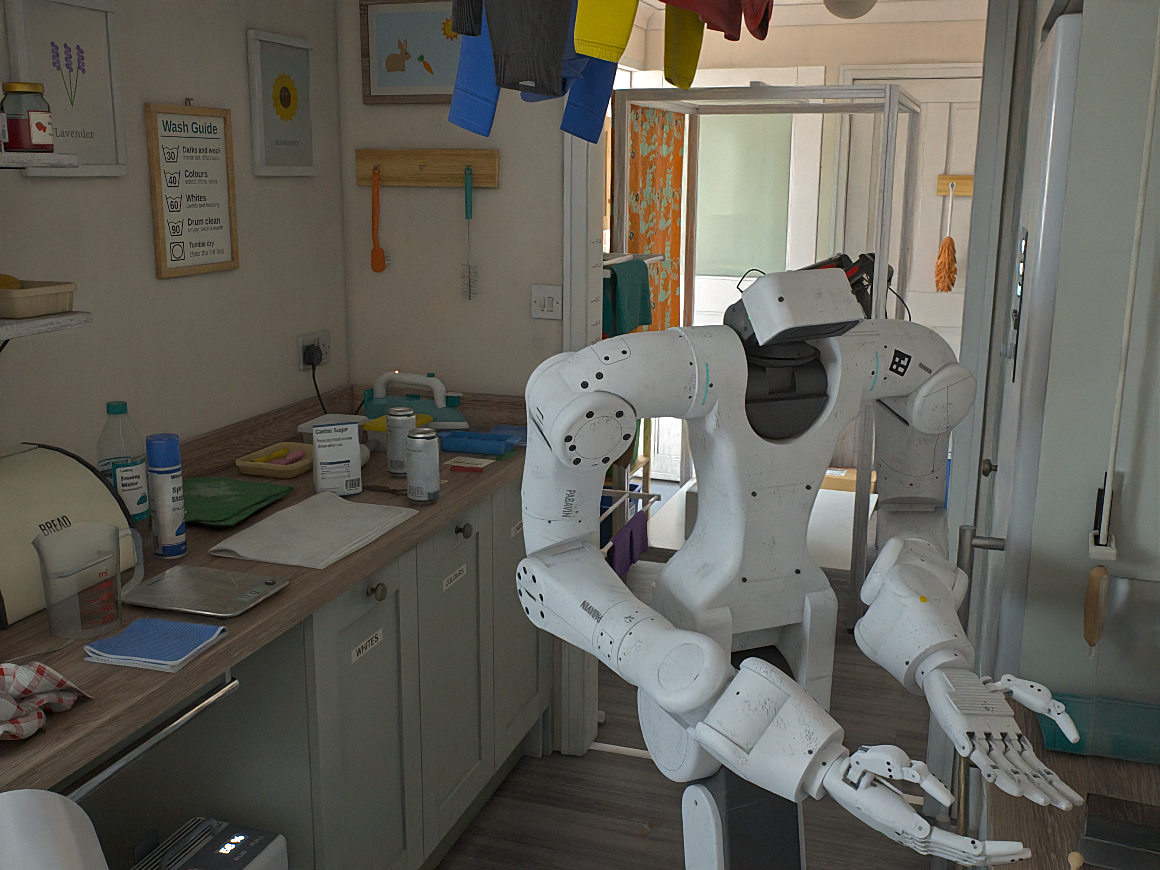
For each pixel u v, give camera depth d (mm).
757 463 1303
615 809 2926
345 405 3137
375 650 2170
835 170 5526
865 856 2734
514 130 2887
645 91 3887
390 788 2276
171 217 2410
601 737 3297
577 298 2915
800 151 5395
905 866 2695
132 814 2148
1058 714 1129
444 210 2992
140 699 1493
